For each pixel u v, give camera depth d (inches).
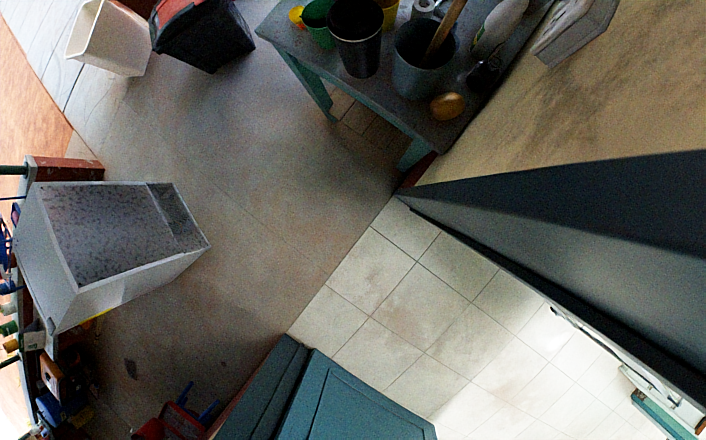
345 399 47.30
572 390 53.14
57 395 52.13
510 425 55.79
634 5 3.59
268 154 51.97
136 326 61.67
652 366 3.09
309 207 52.62
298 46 19.70
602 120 3.46
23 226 22.48
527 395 54.22
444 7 18.21
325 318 55.35
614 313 4.23
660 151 1.98
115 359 65.38
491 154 8.87
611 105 3.35
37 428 51.58
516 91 11.22
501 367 53.71
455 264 51.64
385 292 53.52
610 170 2.60
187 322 59.14
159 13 31.18
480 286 51.77
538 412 54.70
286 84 49.86
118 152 55.22
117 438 74.94
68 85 54.58
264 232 54.07
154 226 41.88
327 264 53.77
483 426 56.33
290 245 54.04
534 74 9.81
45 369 50.63
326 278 54.17
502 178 6.14
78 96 54.62
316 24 18.13
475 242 15.60
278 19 19.47
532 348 52.54
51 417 52.09
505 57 18.36
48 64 54.53
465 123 19.49
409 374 55.60
